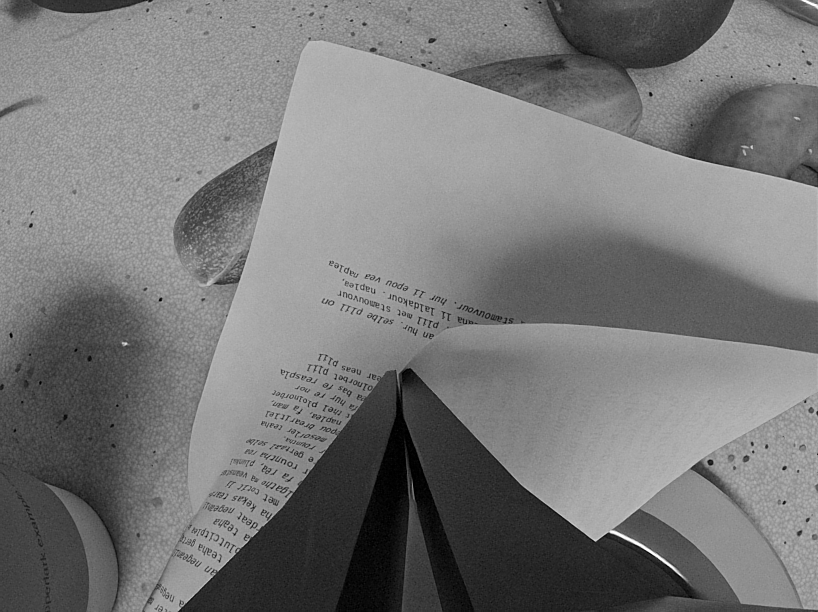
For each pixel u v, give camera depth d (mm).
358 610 63
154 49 271
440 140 199
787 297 186
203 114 257
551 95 198
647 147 205
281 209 199
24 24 285
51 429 220
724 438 140
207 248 202
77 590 165
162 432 218
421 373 118
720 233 200
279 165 191
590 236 213
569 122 199
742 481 203
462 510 67
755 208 195
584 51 230
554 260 215
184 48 269
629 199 210
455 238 214
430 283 218
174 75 265
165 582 165
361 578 65
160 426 219
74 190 250
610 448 131
